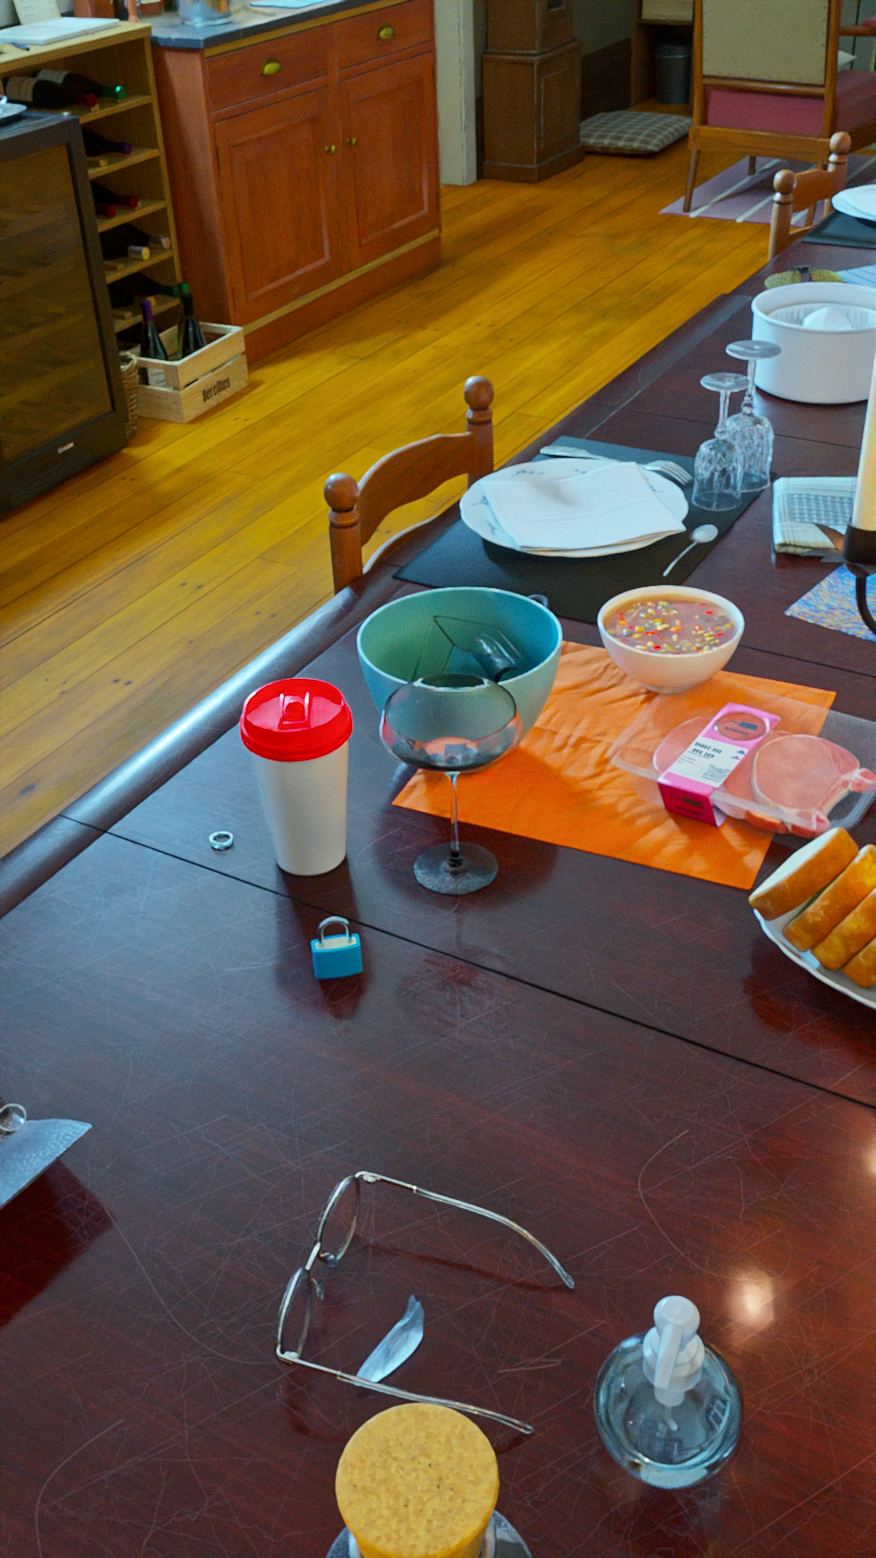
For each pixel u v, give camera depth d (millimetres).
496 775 1331
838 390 2013
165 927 1176
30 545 3503
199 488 3740
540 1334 863
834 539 1014
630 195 5975
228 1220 938
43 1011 1102
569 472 1827
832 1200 934
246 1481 796
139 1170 974
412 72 4819
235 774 1349
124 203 4023
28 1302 894
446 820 1279
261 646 3065
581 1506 778
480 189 6147
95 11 4142
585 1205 938
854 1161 958
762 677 1453
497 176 6252
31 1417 832
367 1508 509
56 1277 908
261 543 3466
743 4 5206
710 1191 943
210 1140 993
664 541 1701
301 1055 1055
